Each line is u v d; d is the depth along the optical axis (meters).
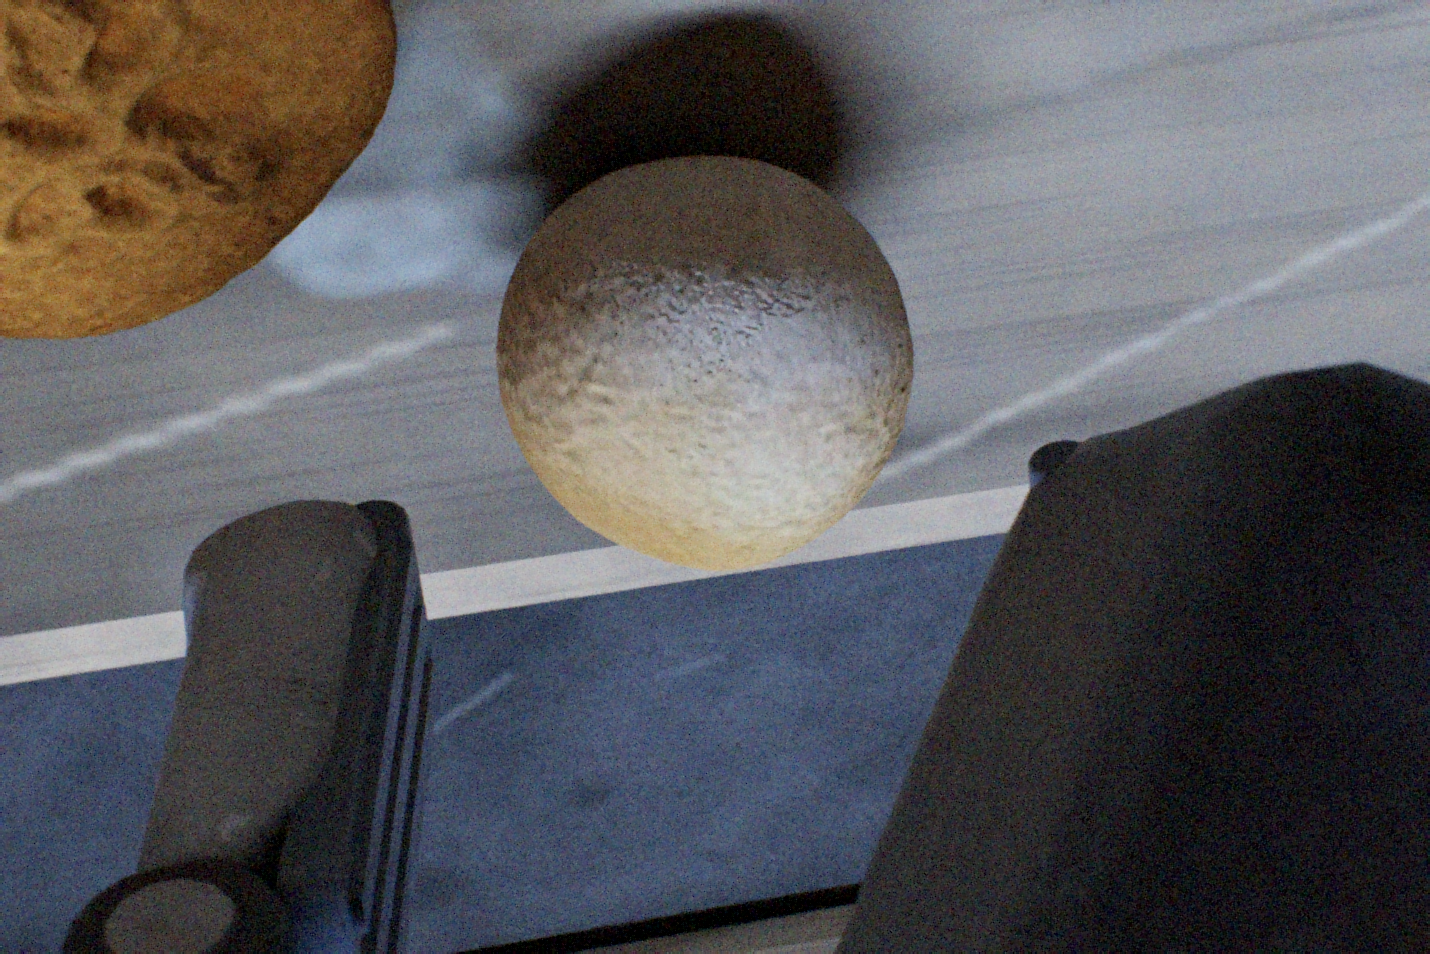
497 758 1.878
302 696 0.213
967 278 0.279
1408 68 0.274
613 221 0.246
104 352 0.261
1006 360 0.287
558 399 0.245
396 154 0.254
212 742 0.212
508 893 1.971
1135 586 0.071
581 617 1.809
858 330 0.245
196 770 0.210
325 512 0.228
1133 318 0.287
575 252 0.246
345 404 0.272
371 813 0.209
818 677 1.897
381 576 0.224
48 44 0.229
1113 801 0.068
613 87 0.254
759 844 1.998
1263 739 0.068
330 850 0.204
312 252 0.258
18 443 0.265
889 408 0.249
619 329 0.242
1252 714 0.068
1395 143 0.280
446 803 1.896
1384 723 0.068
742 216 0.245
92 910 0.200
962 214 0.273
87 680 1.749
